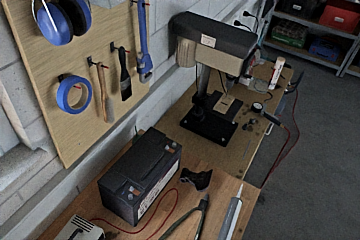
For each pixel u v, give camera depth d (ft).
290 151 8.817
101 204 3.954
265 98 6.405
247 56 4.071
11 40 2.221
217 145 5.313
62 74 2.677
